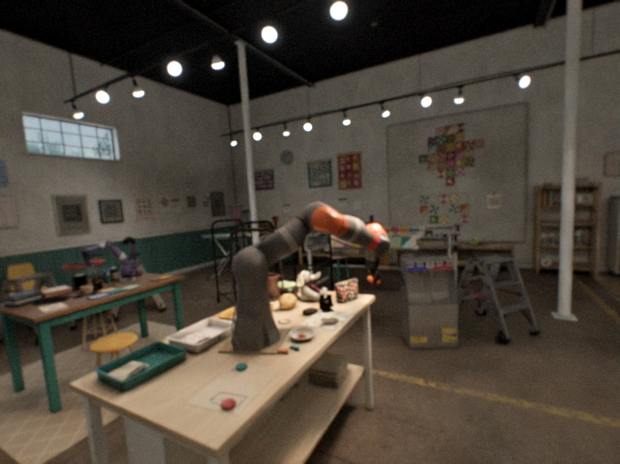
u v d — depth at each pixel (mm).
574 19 3214
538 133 5518
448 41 5804
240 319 1414
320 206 1524
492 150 5834
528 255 5810
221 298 5155
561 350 2864
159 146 6890
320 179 7644
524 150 5602
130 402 1114
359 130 7045
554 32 5250
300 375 1355
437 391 2378
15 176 4763
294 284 2310
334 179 7482
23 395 2656
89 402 1268
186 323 4119
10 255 4704
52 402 2370
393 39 5607
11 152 4721
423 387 2438
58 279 5243
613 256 5032
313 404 1856
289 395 1957
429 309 3010
